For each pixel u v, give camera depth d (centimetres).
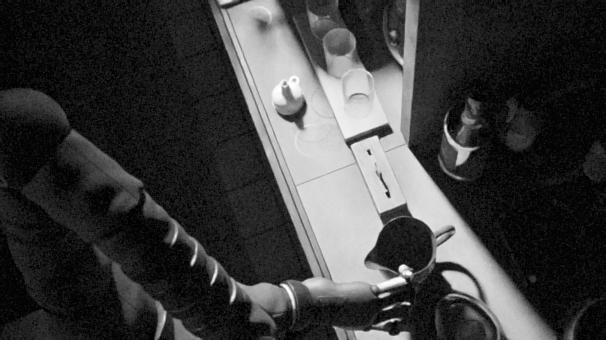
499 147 150.2
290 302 105.5
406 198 145.6
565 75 149.5
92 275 106.9
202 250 90.3
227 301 91.2
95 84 248.0
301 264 231.2
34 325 123.6
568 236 143.3
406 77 128.0
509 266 142.0
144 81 249.0
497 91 142.5
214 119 246.1
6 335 122.7
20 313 221.0
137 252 83.5
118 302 114.1
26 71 248.2
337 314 108.7
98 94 246.8
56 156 78.6
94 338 111.6
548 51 135.9
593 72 154.3
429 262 139.3
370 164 144.2
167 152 240.9
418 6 105.0
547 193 146.1
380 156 144.9
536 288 140.8
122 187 82.0
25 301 222.4
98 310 112.0
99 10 257.4
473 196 146.4
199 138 243.4
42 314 124.3
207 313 89.8
